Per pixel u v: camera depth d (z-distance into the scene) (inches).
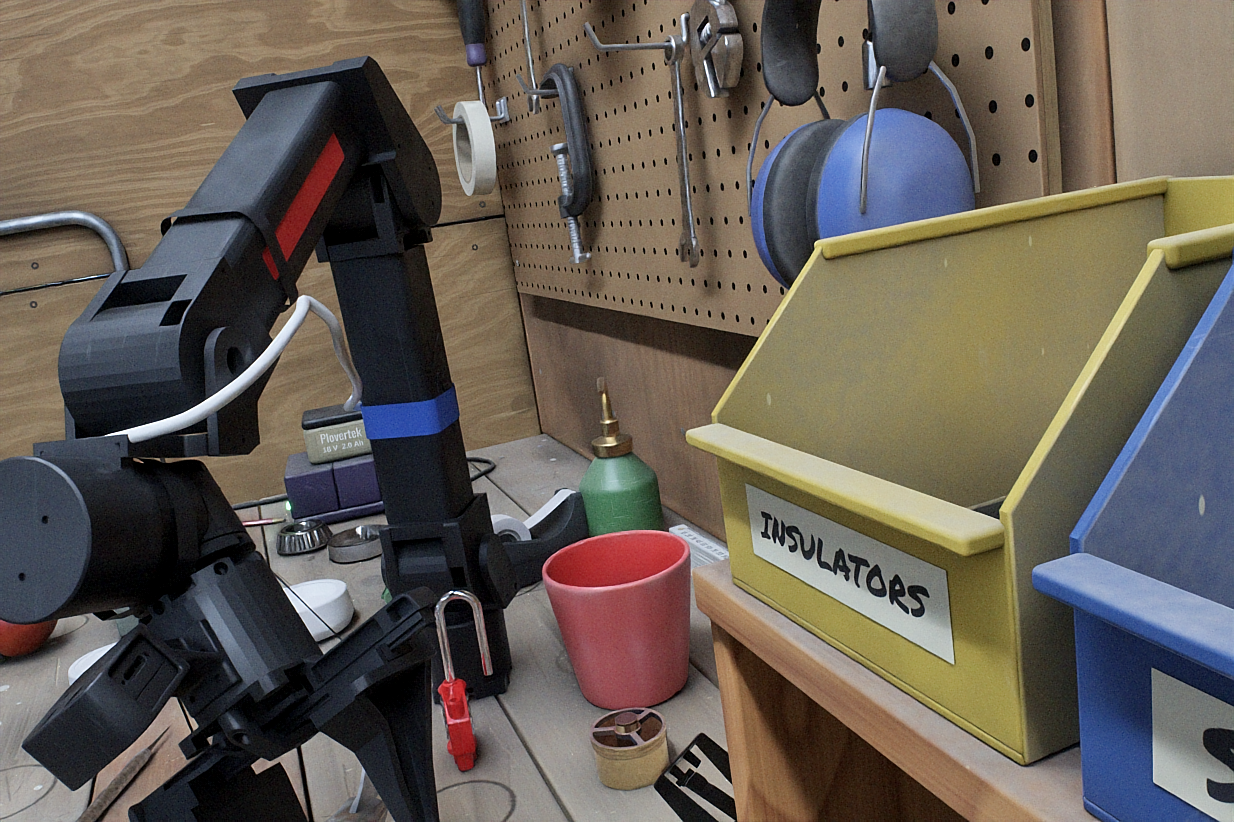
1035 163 19.86
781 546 13.95
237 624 17.42
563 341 53.91
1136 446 9.01
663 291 37.86
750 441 13.90
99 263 54.45
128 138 54.07
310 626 35.88
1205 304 10.33
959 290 16.37
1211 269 10.29
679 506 43.33
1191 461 9.22
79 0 52.32
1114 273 17.49
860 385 15.94
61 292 54.05
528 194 51.27
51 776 29.74
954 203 20.10
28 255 53.25
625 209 39.69
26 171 52.65
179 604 17.39
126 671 15.05
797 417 15.61
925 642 11.37
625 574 31.18
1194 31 17.05
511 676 31.65
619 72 37.55
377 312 27.29
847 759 17.34
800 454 12.98
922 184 19.77
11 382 53.84
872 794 17.62
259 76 25.21
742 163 30.42
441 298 60.84
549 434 60.54
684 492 42.47
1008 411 17.07
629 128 37.73
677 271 36.32
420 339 27.49
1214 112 17.05
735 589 15.51
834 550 12.71
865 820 17.65
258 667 17.25
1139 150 18.66
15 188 52.59
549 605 36.46
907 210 19.75
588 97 40.93
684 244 33.03
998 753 10.64
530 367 63.48
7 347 53.54
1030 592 9.99
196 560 17.49
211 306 18.56
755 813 16.86
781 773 16.92
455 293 61.08
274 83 24.74
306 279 58.12
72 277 54.11
